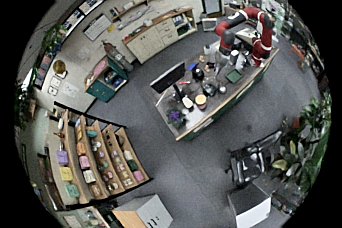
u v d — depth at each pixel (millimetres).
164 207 1515
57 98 1783
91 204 485
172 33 2310
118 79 2681
